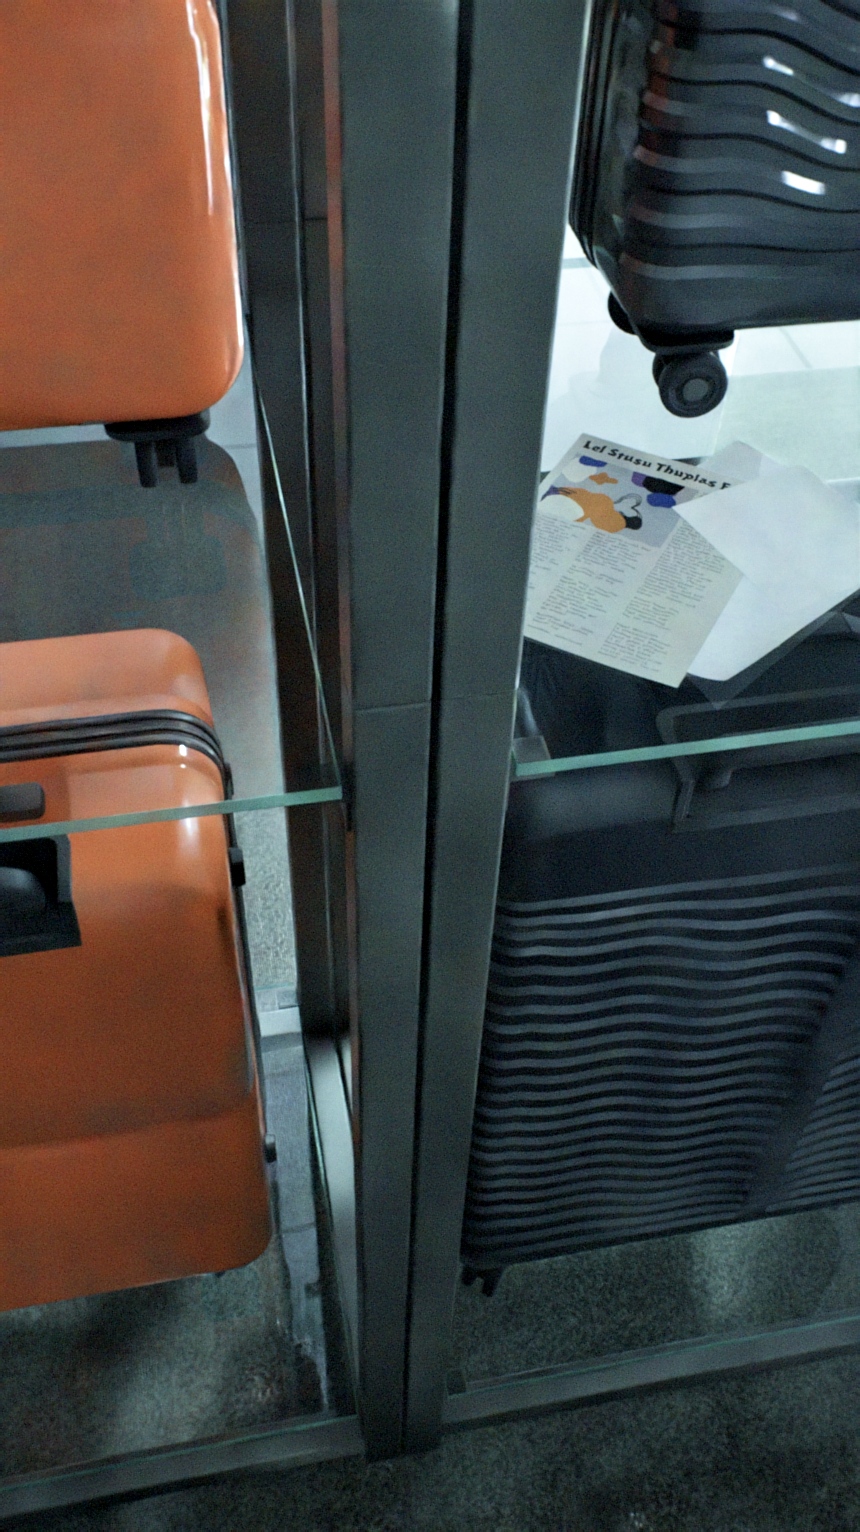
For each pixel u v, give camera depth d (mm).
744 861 981
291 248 1024
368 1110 953
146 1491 1444
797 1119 1311
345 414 546
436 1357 1329
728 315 875
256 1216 1359
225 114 708
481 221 496
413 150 472
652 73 779
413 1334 1274
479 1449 1550
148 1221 1310
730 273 854
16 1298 1372
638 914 1004
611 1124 1253
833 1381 1613
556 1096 1187
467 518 592
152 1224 1316
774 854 982
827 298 878
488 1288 1476
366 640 632
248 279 1036
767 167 811
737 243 839
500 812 743
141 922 977
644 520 874
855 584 832
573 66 463
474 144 475
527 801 906
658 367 951
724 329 891
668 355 931
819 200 828
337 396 563
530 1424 1570
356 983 841
